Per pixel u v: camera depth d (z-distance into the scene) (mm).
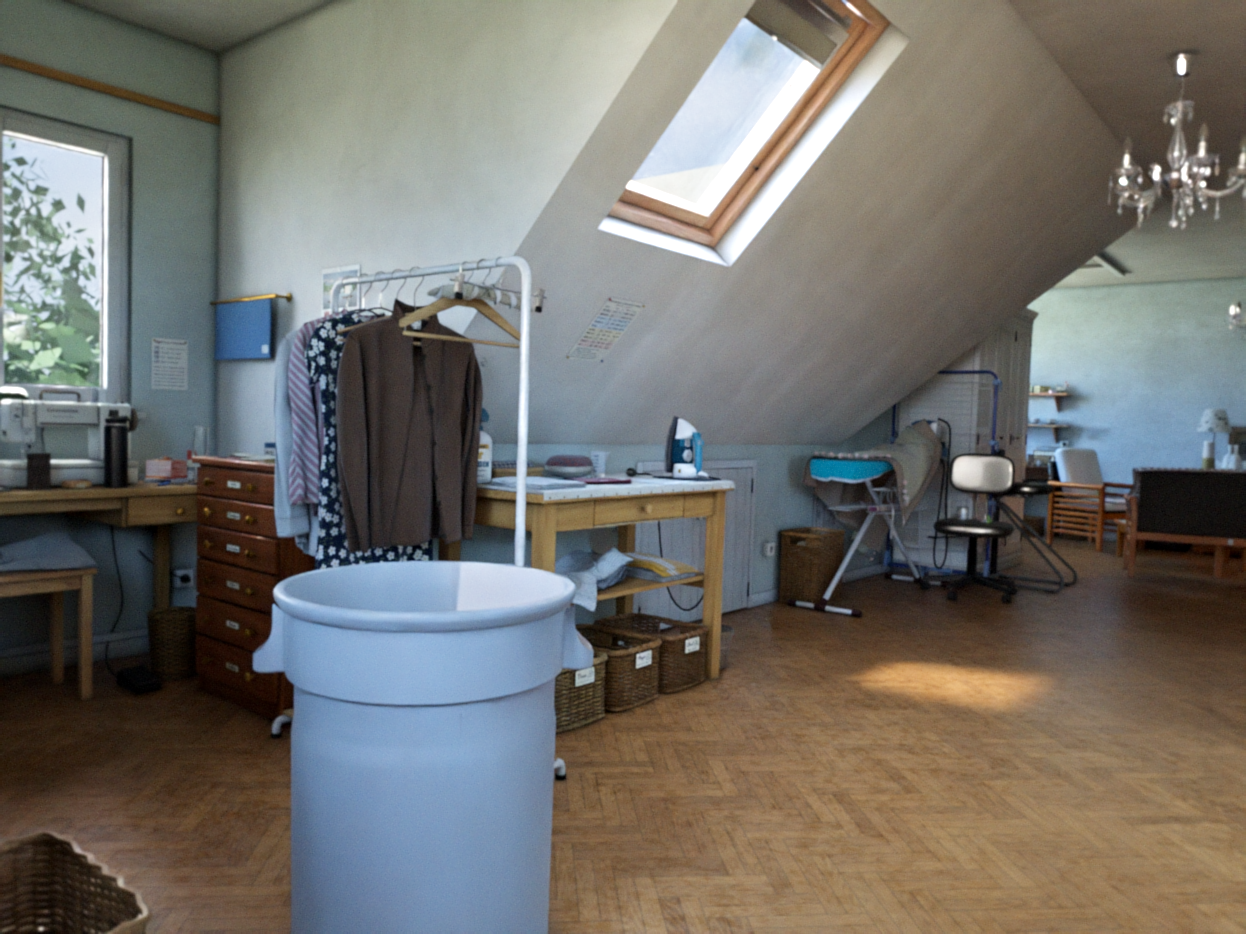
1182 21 3287
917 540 6379
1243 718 3346
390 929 1494
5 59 3261
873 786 2599
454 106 2930
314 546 2808
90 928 1503
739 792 2527
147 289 3701
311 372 2587
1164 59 3621
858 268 4119
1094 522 8161
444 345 2734
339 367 2485
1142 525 6604
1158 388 8728
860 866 2118
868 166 3504
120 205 3615
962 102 3524
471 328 2932
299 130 3499
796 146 3315
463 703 1501
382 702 1461
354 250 3288
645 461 4308
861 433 6151
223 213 3879
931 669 3907
